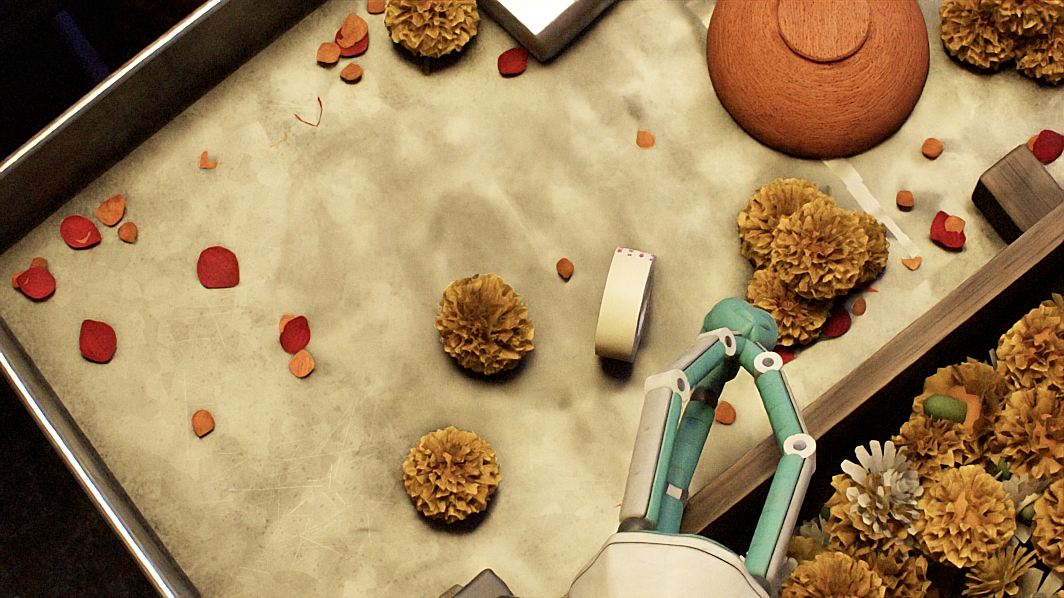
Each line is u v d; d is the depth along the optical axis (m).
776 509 0.948
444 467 1.126
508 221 1.188
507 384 1.167
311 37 1.218
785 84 1.154
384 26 1.217
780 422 0.984
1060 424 1.017
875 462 1.021
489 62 1.210
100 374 1.180
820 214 1.125
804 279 1.129
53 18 1.920
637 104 1.200
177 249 1.194
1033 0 1.152
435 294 1.181
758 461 1.032
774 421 0.987
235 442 1.167
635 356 1.167
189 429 1.170
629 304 1.117
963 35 1.178
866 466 1.024
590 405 1.163
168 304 1.187
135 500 1.163
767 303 1.148
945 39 1.187
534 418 1.163
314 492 1.159
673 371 0.961
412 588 1.145
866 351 1.161
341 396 1.171
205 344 1.181
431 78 1.209
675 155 1.192
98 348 1.179
